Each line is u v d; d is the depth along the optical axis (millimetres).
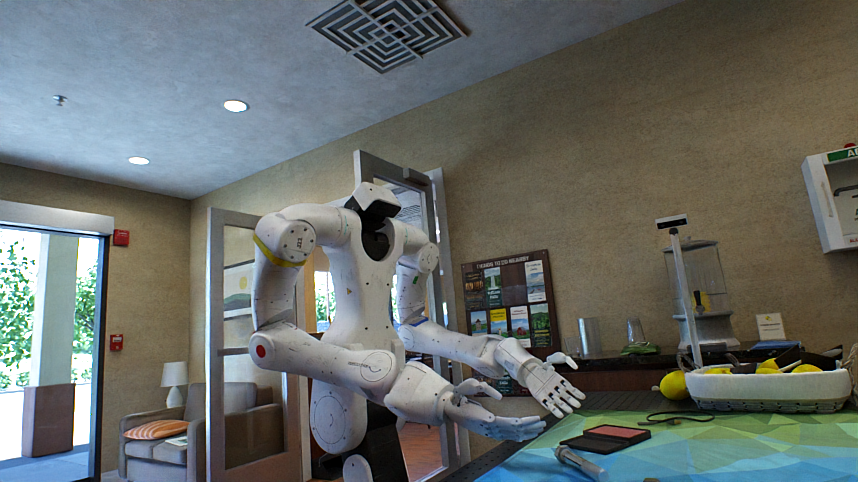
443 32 2399
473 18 2327
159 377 4084
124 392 3819
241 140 3444
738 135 2118
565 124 2588
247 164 3903
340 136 3542
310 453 3515
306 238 976
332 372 929
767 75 2081
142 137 3236
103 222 3827
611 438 859
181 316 4360
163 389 4093
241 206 4165
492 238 2750
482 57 2676
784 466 634
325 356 947
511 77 2813
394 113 3257
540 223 2598
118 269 3960
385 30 2313
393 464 1057
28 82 2462
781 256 1973
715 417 975
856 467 590
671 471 675
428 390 835
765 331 1900
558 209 2551
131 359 3915
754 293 2011
